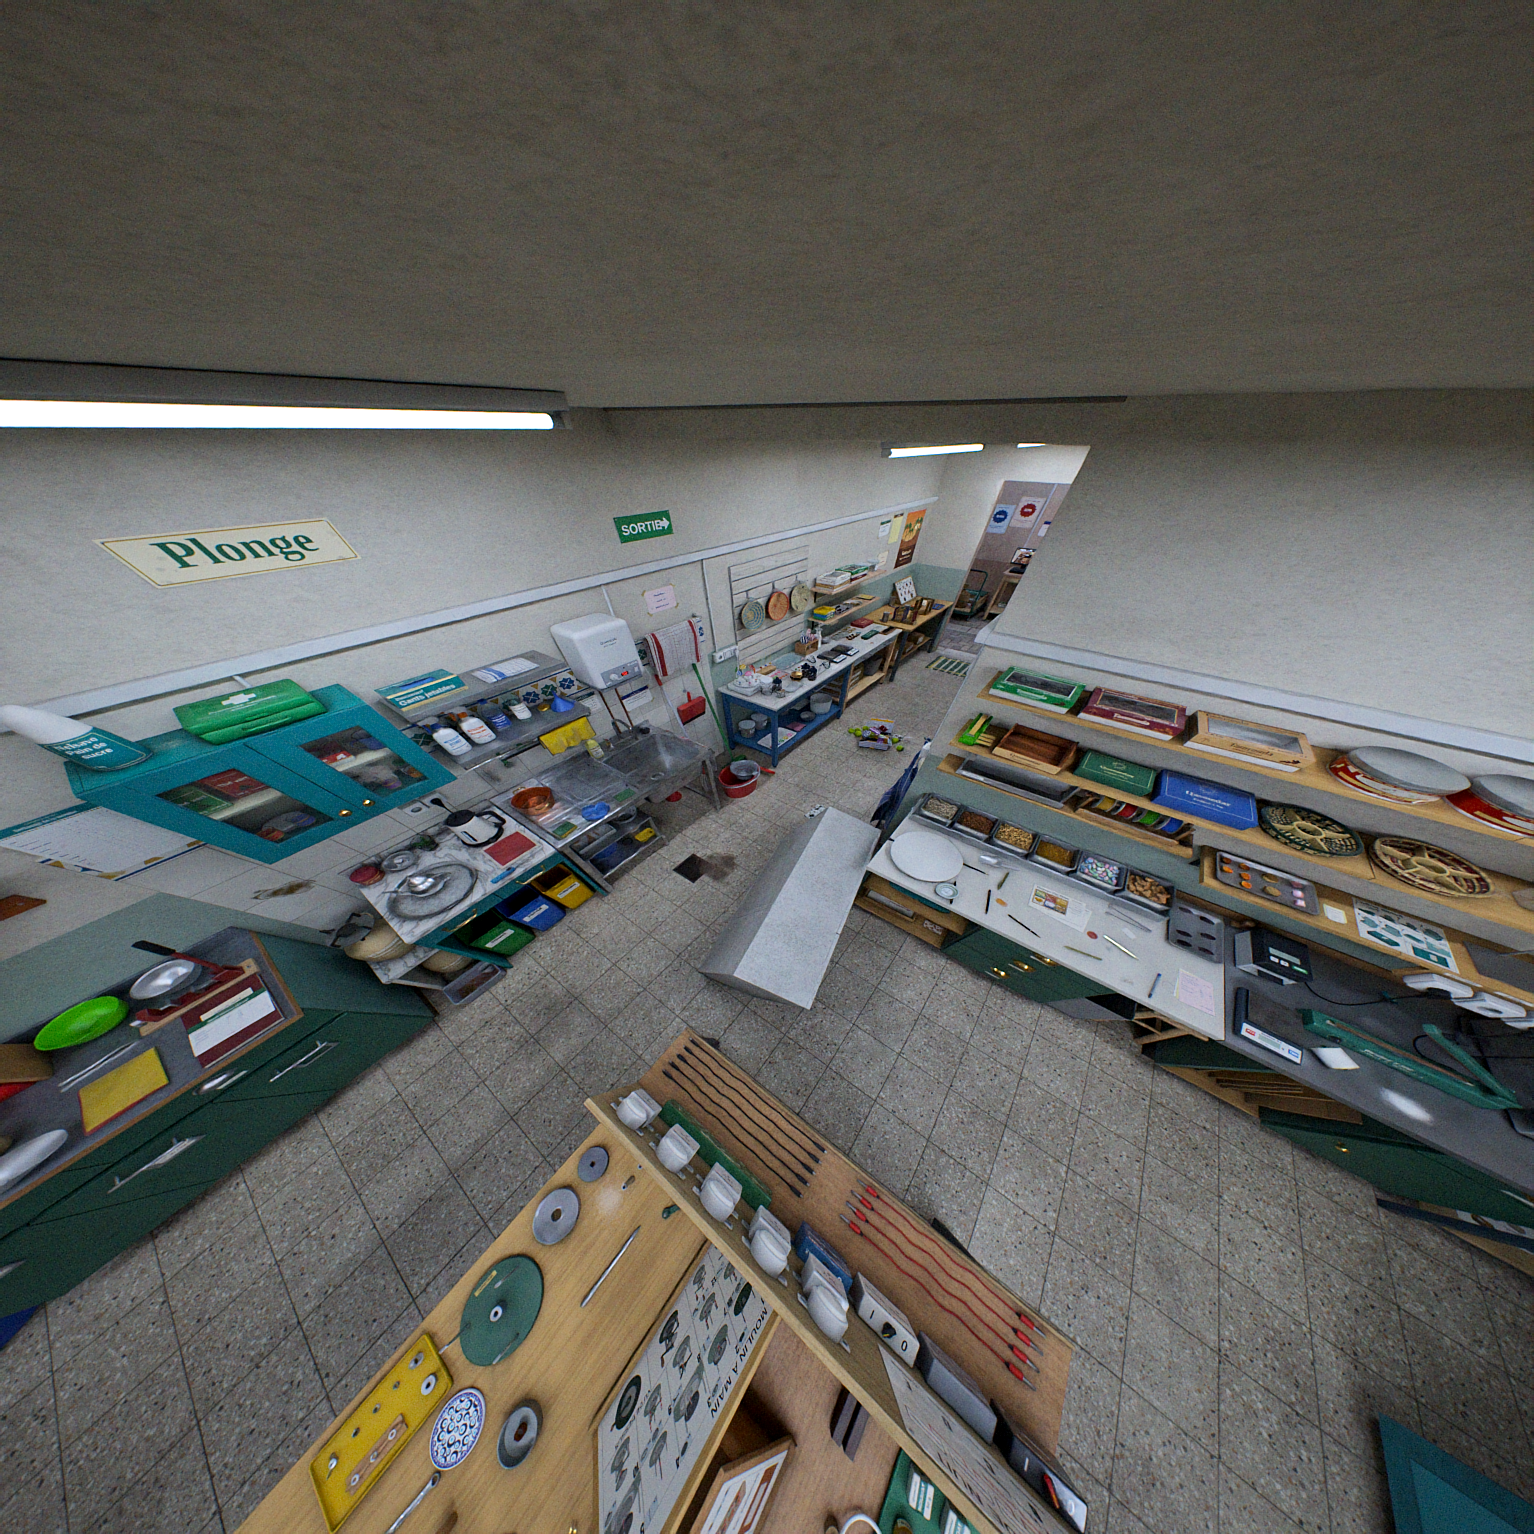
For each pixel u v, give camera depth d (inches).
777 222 5.69
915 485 149.12
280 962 62.86
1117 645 48.53
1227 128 3.87
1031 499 212.40
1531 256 6.67
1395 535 32.59
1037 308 9.72
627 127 3.90
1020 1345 36.44
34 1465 46.71
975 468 153.58
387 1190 63.64
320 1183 64.19
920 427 43.82
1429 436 28.88
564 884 89.76
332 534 48.39
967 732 60.39
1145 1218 61.78
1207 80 3.34
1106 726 47.75
